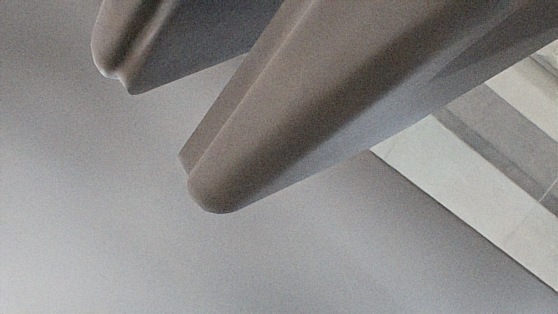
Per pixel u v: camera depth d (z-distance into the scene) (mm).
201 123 68
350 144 70
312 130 63
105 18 69
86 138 96
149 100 103
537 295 110
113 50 70
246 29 74
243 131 65
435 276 105
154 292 88
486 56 66
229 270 93
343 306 96
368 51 59
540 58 335
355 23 59
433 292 103
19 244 85
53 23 104
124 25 68
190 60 73
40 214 88
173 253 91
